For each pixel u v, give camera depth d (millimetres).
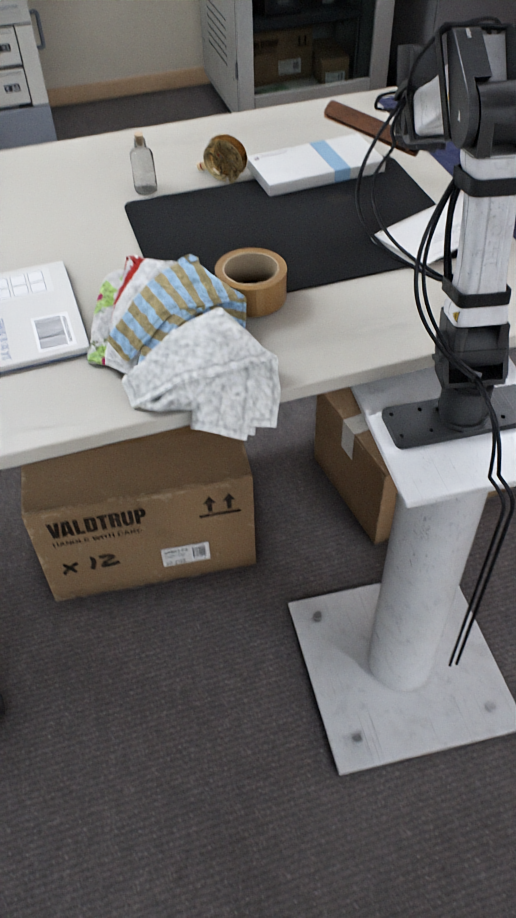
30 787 1395
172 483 1477
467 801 1363
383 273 1170
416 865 1296
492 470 936
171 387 962
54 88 3250
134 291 1051
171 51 3294
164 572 1657
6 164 1424
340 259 1190
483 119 775
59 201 1332
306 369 1028
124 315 1021
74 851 1322
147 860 1310
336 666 1527
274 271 1121
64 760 1426
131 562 1605
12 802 1378
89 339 1079
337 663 1532
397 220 1262
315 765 1411
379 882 1280
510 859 1299
